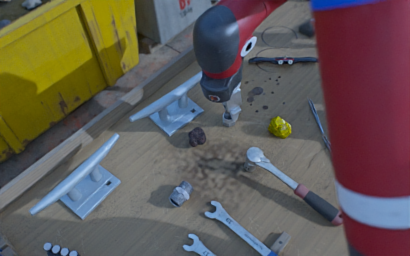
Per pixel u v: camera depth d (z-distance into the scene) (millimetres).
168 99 935
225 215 796
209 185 856
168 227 799
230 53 659
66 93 1899
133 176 886
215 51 650
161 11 2183
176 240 780
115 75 2098
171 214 818
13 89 1660
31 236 810
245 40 685
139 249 774
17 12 2013
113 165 910
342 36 301
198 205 826
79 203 840
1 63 1555
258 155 825
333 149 360
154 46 2381
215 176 869
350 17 291
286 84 1037
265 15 690
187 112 987
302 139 917
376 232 349
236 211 811
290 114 969
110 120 973
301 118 958
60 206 850
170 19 2272
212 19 635
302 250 747
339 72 315
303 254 742
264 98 1010
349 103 317
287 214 797
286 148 903
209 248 764
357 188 344
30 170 858
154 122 984
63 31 1700
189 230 791
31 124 1833
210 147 922
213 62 675
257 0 663
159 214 820
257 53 1125
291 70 1070
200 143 909
